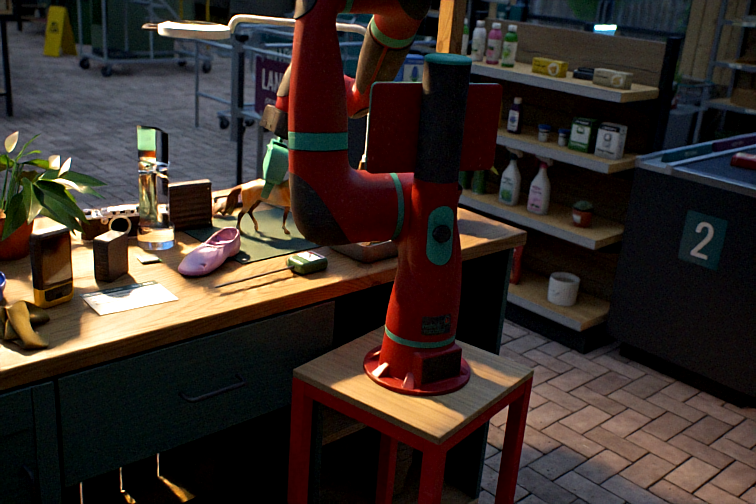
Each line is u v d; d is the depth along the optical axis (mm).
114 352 1365
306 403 1599
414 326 1519
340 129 1450
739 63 6883
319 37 1401
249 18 2114
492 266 2134
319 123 1429
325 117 1429
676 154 3292
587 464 2746
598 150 3336
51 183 1587
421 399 1513
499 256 2110
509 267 2106
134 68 10005
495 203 3739
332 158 1448
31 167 5602
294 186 1469
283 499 1949
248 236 1880
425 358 1521
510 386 1586
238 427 2045
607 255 3672
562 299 3612
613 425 2996
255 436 1992
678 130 7469
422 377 1531
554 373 3342
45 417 1311
